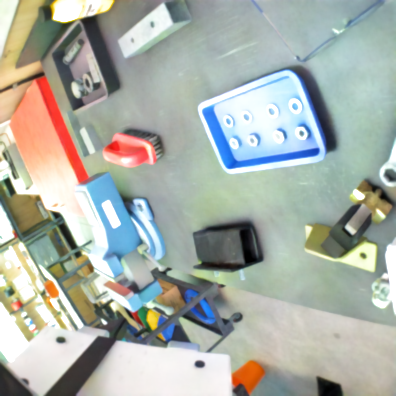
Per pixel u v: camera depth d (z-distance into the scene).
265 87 0.455
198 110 0.546
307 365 2.411
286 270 0.606
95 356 0.170
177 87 0.597
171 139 0.685
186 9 0.487
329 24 0.344
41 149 1.463
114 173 0.974
